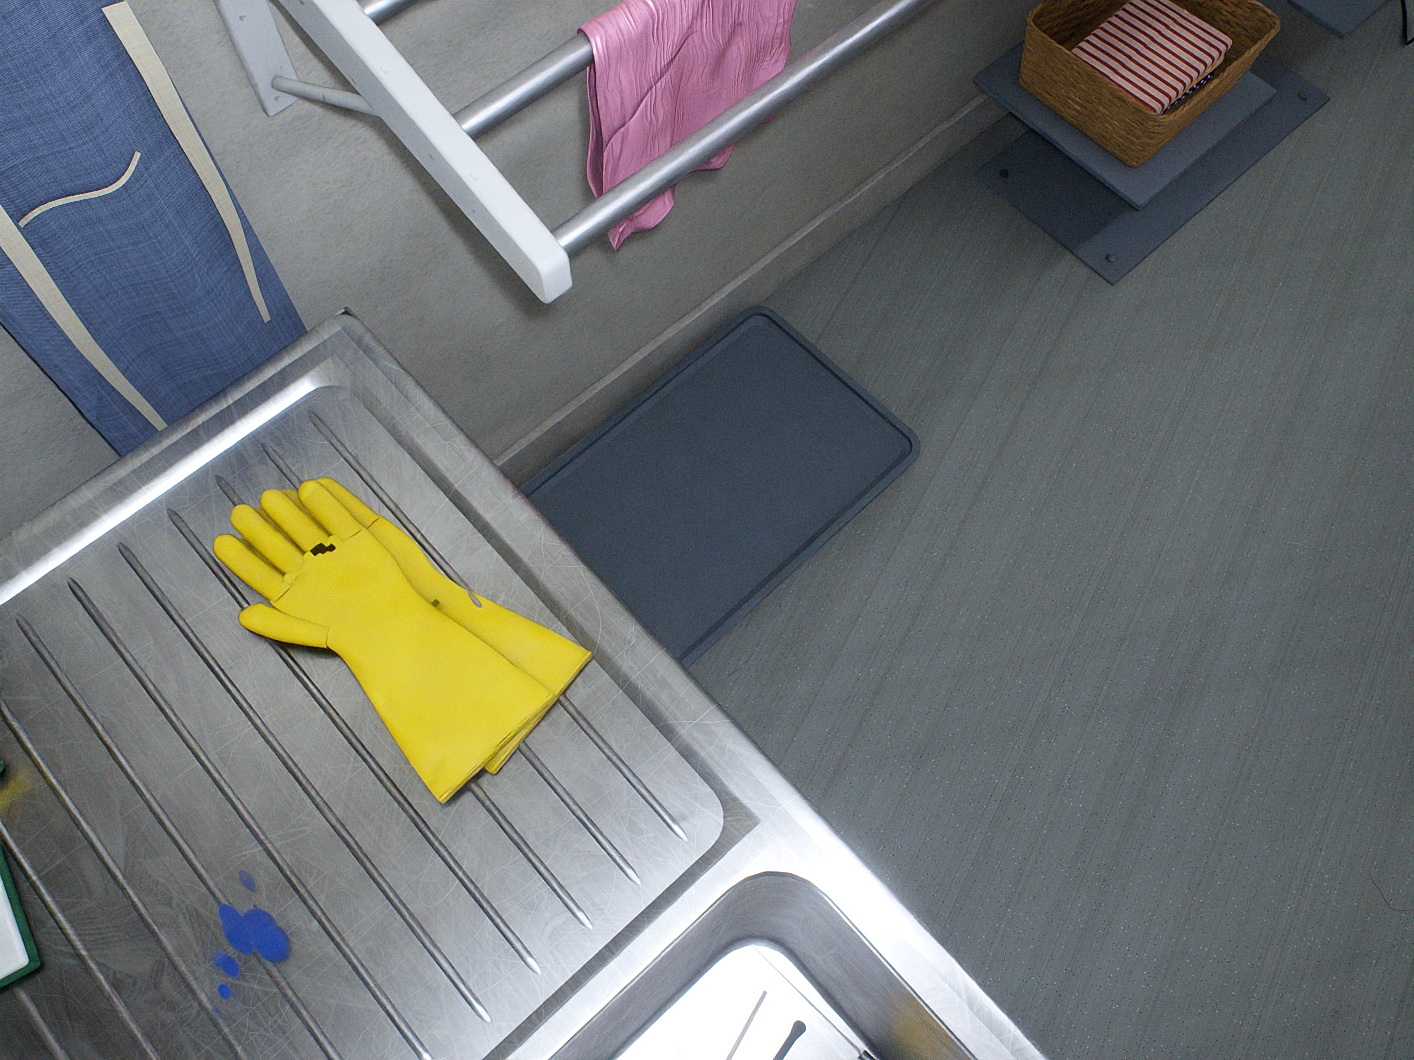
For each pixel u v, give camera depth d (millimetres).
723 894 838
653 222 1031
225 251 1105
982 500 1962
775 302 2114
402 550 941
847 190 2072
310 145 1147
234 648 911
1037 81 1872
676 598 1847
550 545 940
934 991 812
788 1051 1049
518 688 882
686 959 941
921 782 1772
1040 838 1742
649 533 1891
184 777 870
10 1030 800
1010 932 1688
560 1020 802
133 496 955
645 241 1715
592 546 1881
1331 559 1928
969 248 2167
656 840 857
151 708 891
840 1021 1066
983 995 810
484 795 866
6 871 832
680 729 884
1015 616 1881
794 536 1893
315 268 1273
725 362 2021
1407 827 1756
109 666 903
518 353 1689
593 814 864
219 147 1074
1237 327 2106
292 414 993
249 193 1136
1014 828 1747
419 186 1297
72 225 970
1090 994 1656
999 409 2032
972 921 1693
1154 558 1924
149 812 860
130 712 889
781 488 1927
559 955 824
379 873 843
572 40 836
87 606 920
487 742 866
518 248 791
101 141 921
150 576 932
